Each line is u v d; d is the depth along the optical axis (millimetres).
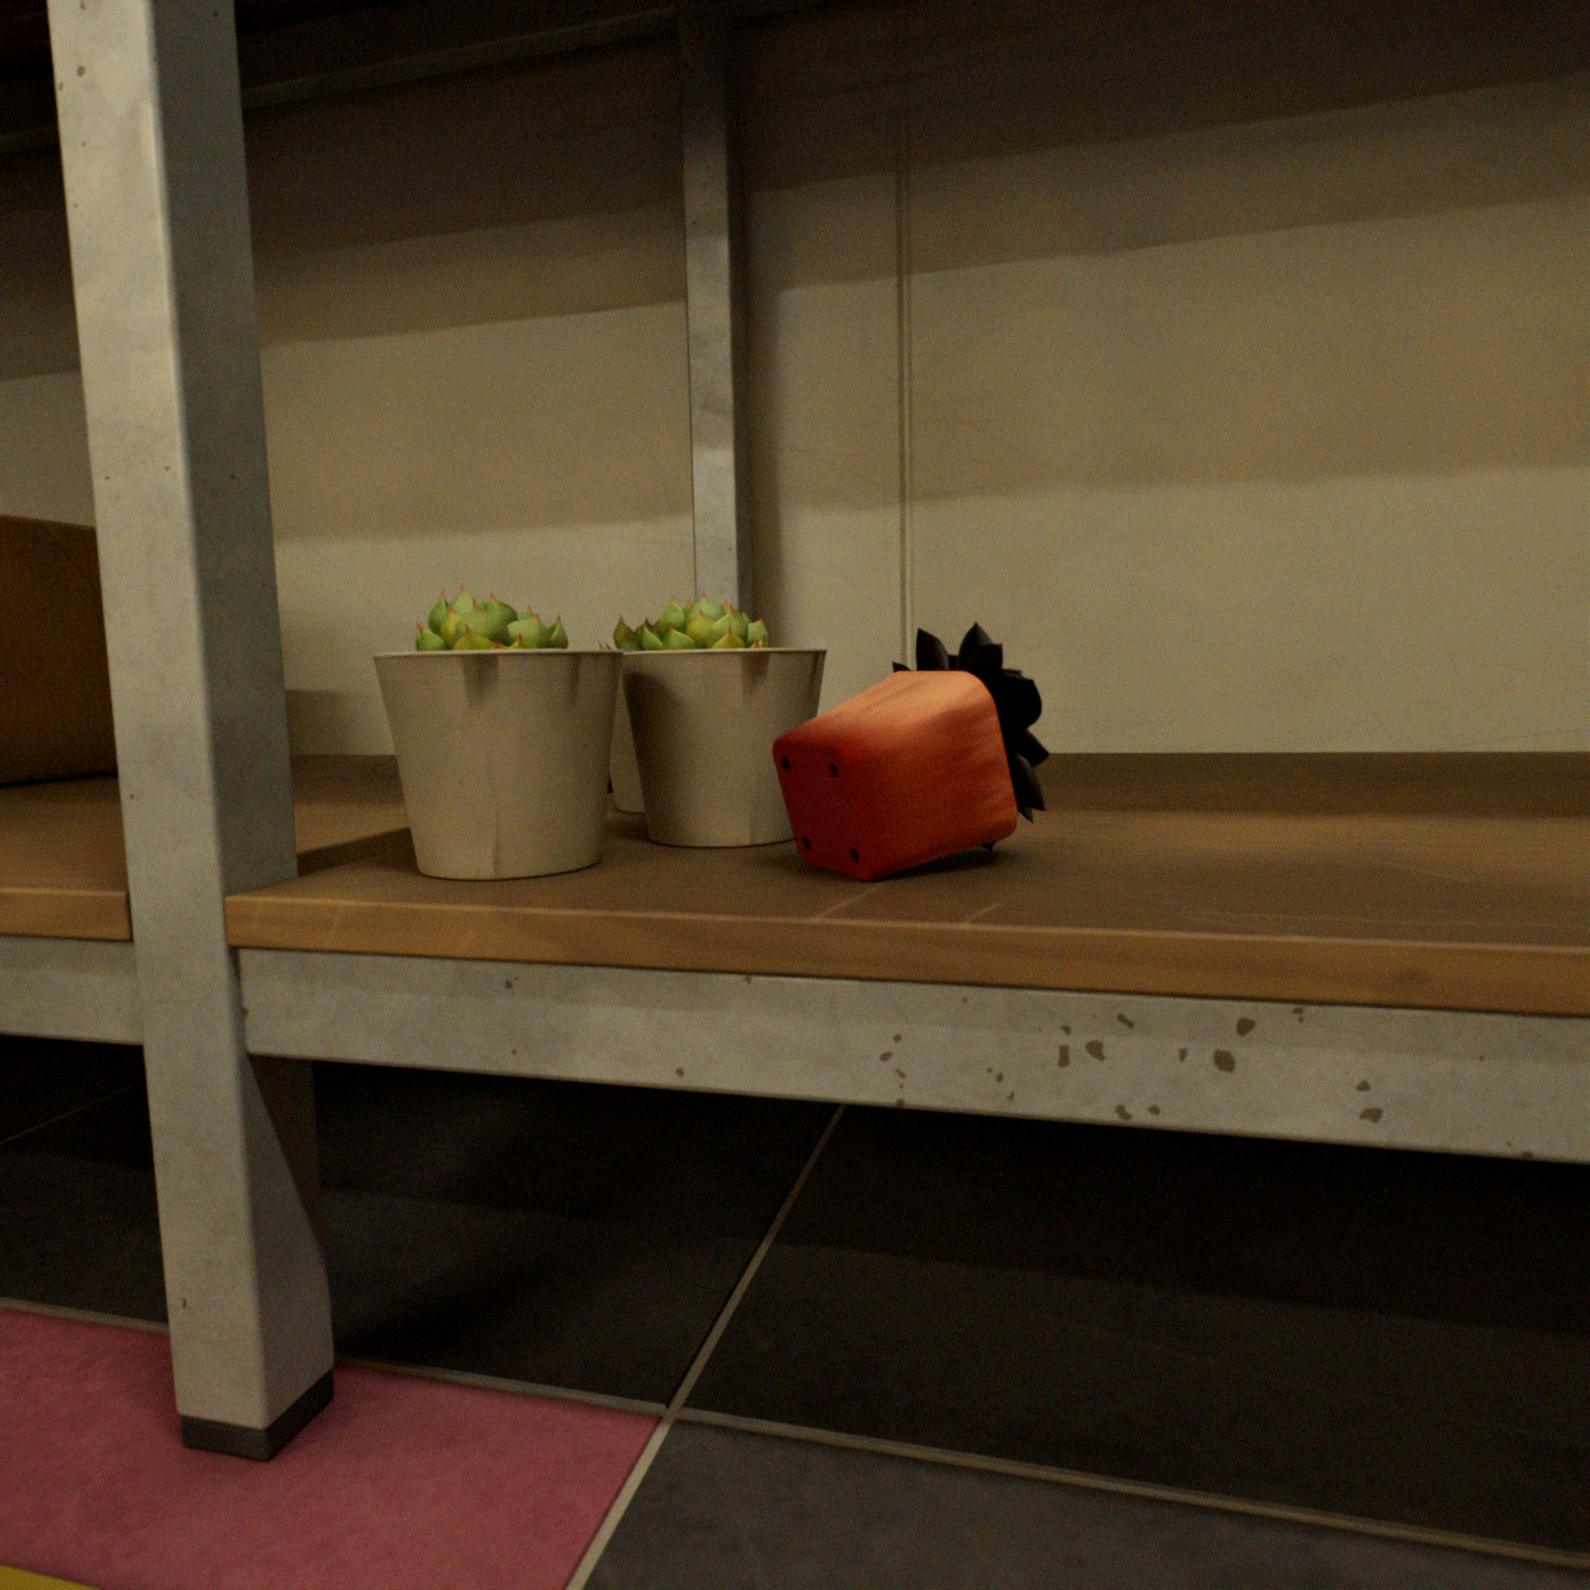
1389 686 866
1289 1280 499
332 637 1110
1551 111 795
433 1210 584
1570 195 798
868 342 940
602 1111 711
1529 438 822
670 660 432
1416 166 821
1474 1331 459
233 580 375
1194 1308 479
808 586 978
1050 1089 310
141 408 356
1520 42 796
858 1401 423
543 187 998
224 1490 384
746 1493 377
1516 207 808
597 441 1013
